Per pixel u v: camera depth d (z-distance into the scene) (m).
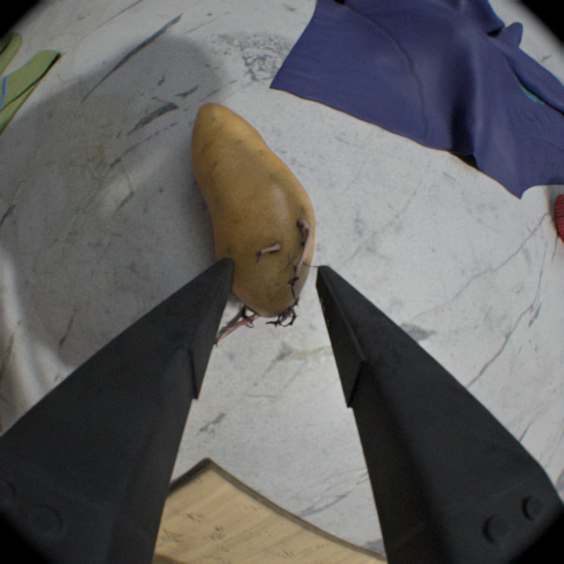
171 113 0.165
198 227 0.166
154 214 0.165
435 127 0.166
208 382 0.165
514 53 0.136
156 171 0.165
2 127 0.158
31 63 0.148
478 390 0.169
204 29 0.166
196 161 0.130
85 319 0.163
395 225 0.168
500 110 0.153
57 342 0.163
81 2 0.163
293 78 0.165
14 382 0.161
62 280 0.163
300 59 0.165
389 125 0.167
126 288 0.164
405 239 0.168
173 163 0.165
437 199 0.169
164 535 0.151
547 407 0.172
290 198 0.117
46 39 0.162
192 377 0.059
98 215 0.164
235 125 0.125
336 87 0.166
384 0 0.140
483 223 0.170
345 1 0.154
